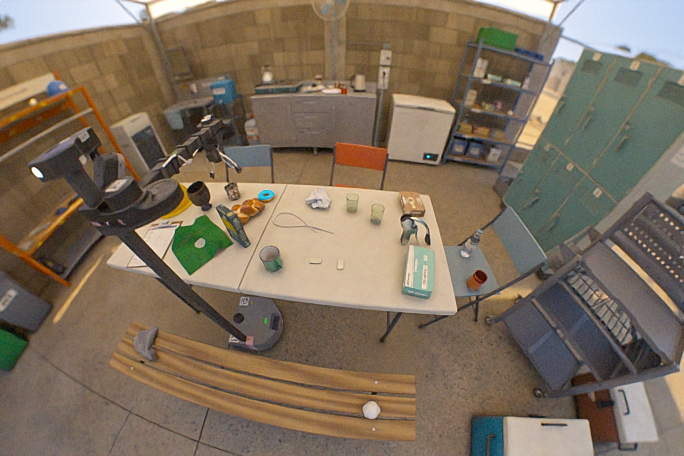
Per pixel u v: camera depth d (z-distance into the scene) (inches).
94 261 69.36
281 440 39.04
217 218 43.02
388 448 38.22
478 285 42.40
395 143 109.63
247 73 109.22
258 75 110.19
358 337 55.49
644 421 24.11
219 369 33.80
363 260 36.18
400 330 56.65
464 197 97.88
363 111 98.15
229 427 39.86
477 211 91.10
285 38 93.82
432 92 108.35
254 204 42.36
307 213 43.89
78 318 52.64
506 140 104.57
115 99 78.83
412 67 99.75
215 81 106.65
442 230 82.35
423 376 48.46
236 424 40.46
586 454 23.27
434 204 93.24
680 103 19.92
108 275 65.22
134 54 80.17
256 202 42.54
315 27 89.02
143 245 20.37
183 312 58.12
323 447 38.48
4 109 35.20
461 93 105.44
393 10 79.31
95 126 72.72
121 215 14.93
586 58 39.99
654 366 20.13
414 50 92.76
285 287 32.61
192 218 43.14
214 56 100.64
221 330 55.40
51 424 31.06
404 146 110.20
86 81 61.94
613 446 29.95
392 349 53.27
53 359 42.31
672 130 22.61
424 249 34.74
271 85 94.80
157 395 42.23
